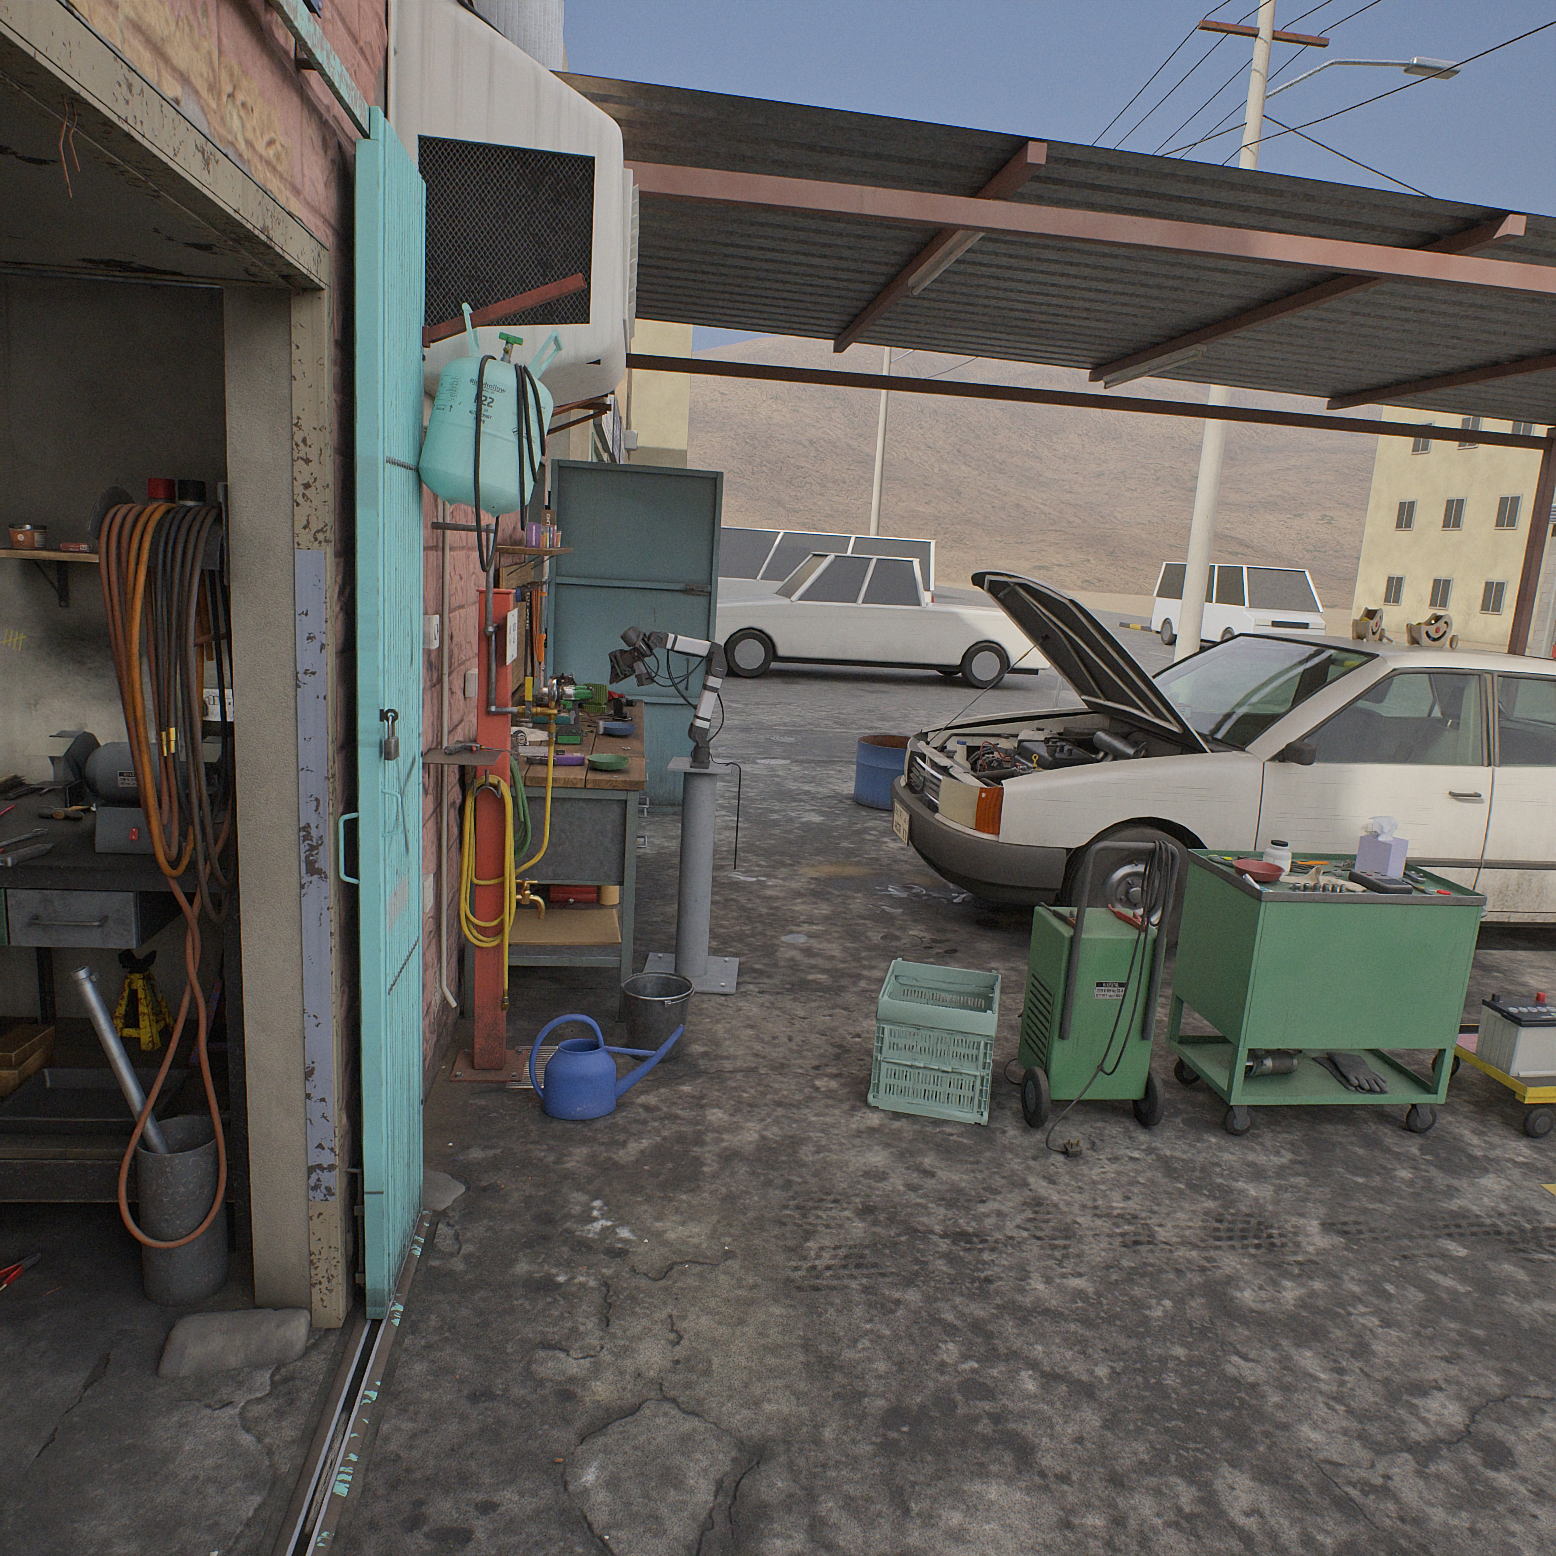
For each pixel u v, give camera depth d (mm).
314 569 2085
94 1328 2340
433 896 3375
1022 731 6239
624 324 2744
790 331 6794
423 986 3223
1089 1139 3418
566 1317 2483
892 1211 2971
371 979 2259
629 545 6810
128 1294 2451
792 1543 1939
